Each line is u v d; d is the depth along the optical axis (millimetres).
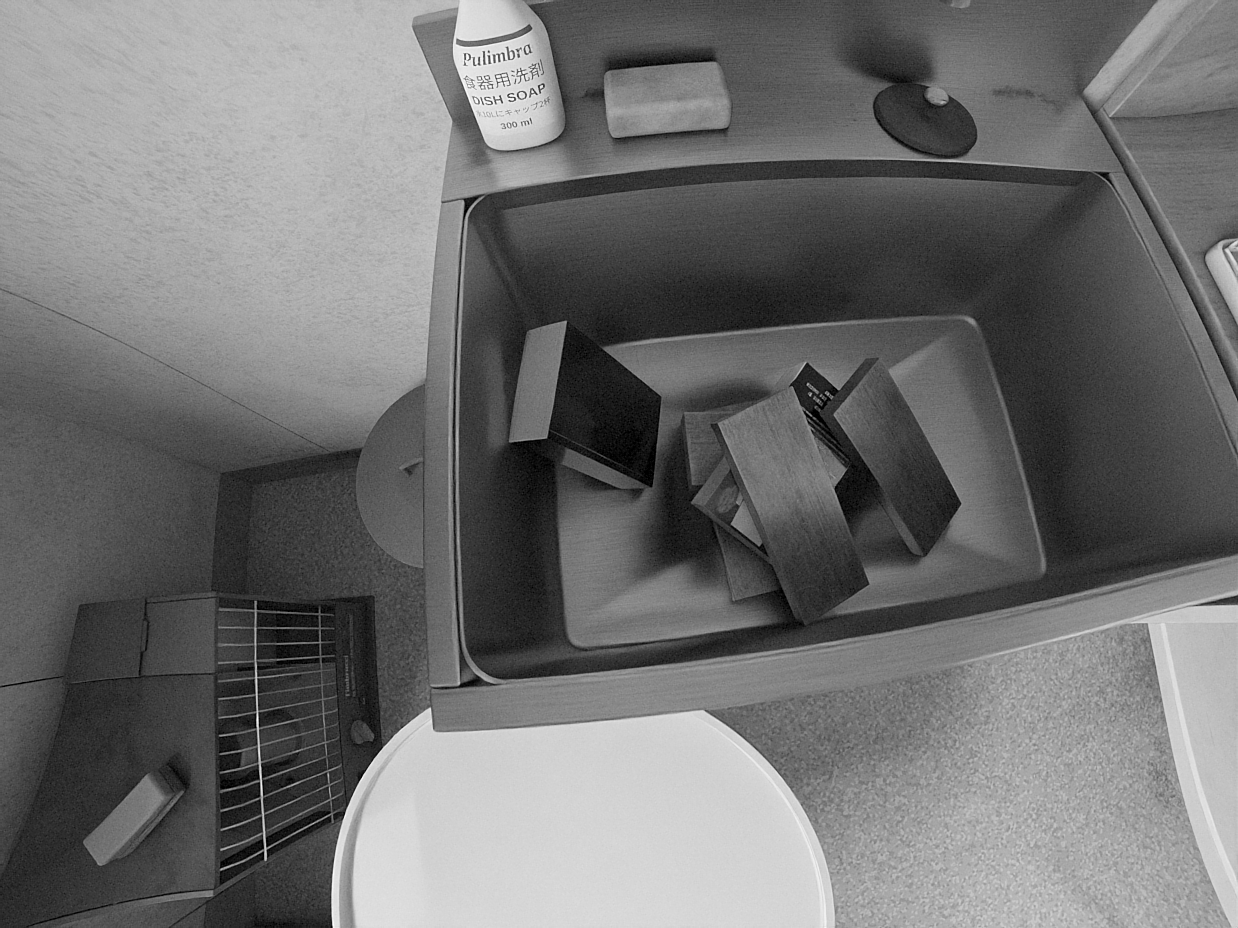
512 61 287
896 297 564
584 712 265
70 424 725
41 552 673
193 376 675
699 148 360
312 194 429
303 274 535
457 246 340
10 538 644
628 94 338
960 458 565
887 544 542
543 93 319
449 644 274
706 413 527
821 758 1026
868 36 339
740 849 599
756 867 593
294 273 529
